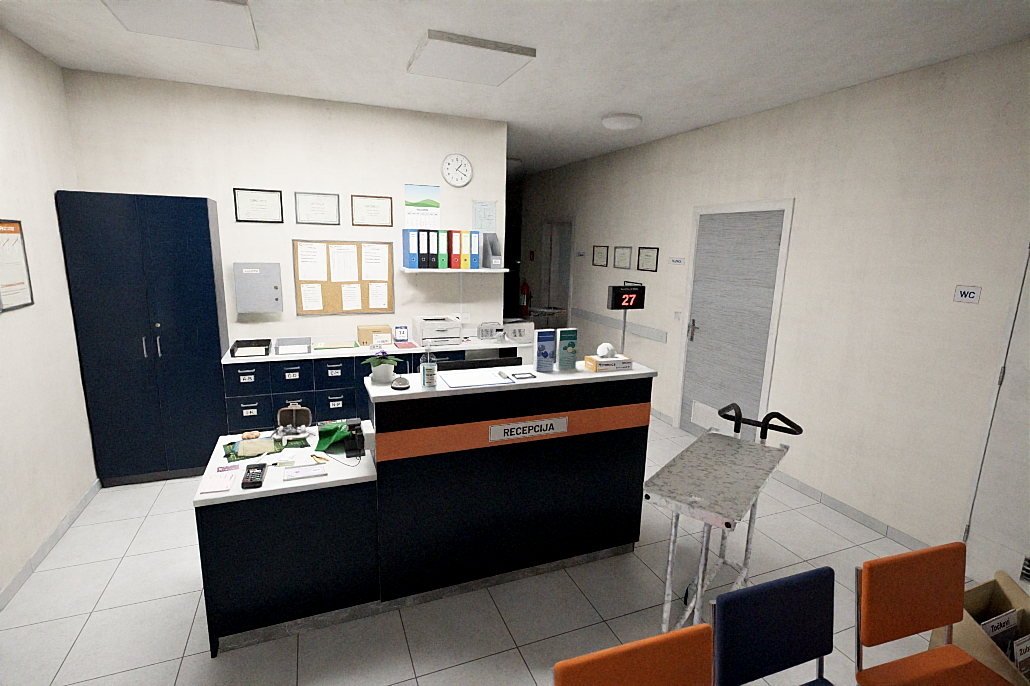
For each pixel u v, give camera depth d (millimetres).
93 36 2758
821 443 3572
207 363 3582
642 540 3078
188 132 3621
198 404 3611
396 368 4073
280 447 2480
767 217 3894
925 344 2934
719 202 4334
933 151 2847
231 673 2069
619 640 2297
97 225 3198
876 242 3157
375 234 4238
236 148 3749
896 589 1561
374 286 4304
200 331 3527
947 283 2818
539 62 2971
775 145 3794
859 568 1564
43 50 2996
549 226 7595
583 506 2706
